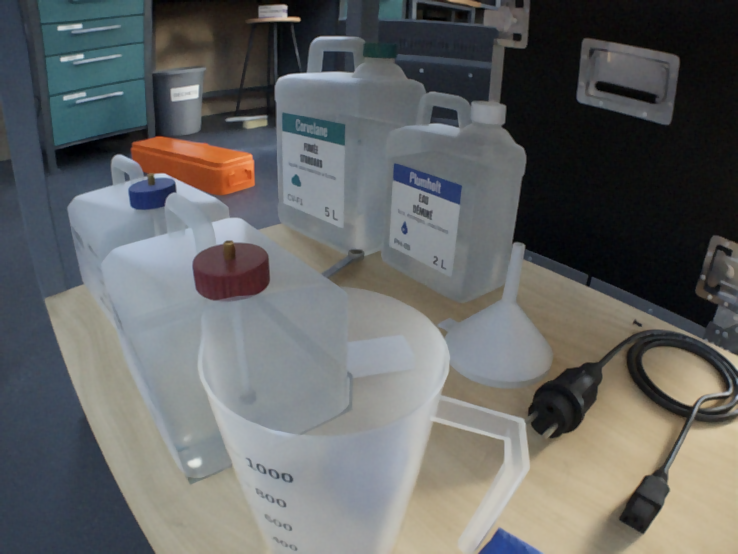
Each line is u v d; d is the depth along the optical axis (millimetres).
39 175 468
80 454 569
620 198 692
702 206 592
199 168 1572
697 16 504
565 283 615
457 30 1757
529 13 694
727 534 269
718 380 429
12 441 564
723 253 586
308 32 2907
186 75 2327
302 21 2916
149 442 344
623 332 513
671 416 386
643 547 268
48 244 506
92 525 473
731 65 495
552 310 552
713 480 313
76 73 1777
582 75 668
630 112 631
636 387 425
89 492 516
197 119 2528
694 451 344
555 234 802
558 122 731
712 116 538
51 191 1643
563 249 799
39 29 1578
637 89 613
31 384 680
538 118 756
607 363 461
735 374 432
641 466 336
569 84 692
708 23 497
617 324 528
